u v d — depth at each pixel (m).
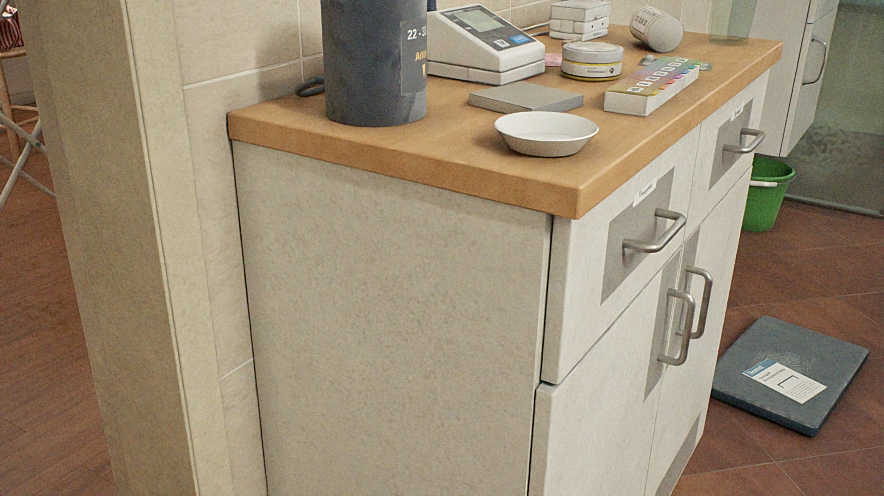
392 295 0.779
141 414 0.909
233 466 0.961
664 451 1.246
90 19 0.708
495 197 0.667
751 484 1.541
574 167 0.663
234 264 0.880
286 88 0.885
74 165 0.805
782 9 2.228
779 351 1.921
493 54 0.912
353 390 0.863
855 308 2.196
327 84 0.776
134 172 0.752
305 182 0.791
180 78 0.744
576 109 0.836
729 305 2.203
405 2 0.728
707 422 1.719
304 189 0.795
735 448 1.640
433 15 0.944
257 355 0.937
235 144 0.828
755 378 1.810
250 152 0.820
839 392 1.773
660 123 0.790
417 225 0.730
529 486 0.771
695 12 1.949
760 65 1.115
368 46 0.733
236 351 0.917
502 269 0.694
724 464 1.593
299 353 0.892
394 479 0.877
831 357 1.899
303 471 0.968
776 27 2.253
